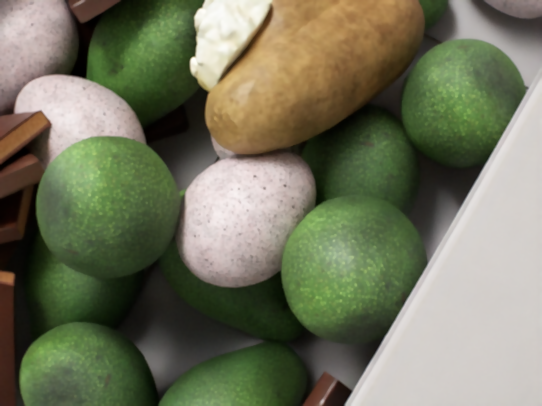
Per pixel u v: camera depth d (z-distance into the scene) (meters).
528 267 0.403
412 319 0.418
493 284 0.407
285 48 0.487
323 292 0.450
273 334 0.552
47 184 0.462
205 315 0.593
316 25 0.497
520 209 0.415
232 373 0.520
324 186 0.536
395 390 0.408
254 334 0.559
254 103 0.476
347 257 0.450
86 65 0.614
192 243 0.485
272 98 0.478
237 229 0.479
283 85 0.479
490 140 0.510
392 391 0.409
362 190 0.531
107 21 0.558
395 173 0.535
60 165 0.460
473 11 0.612
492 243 0.415
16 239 0.513
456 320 0.408
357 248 0.452
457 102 0.502
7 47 0.562
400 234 0.466
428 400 0.400
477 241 0.419
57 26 0.572
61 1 0.584
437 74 0.510
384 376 0.413
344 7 0.509
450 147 0.515
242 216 0.479
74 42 0.585
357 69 0.501
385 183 0.533
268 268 0.492
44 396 0.499
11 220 0.511
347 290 0.447
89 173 0.453
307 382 0.577
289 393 0.536
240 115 0.477
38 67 0.569
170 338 0.593
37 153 0.531
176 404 0.511
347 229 0.458
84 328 0.518
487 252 0.415
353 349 0.578
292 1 0.497
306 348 0.581
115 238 0.457
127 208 0.456
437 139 0.516
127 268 0.478
